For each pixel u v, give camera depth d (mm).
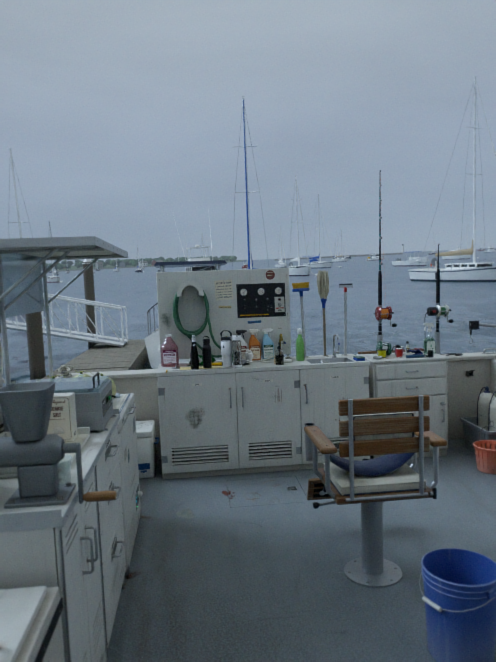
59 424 2279
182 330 4653
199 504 3921
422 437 2645
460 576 2406
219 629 2506
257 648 2368
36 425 1668
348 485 2693
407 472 2841
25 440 1675
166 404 4370
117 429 2821
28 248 2490
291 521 3594
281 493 4069
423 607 2617
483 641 2161
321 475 2961
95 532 1931
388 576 2877
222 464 4460
